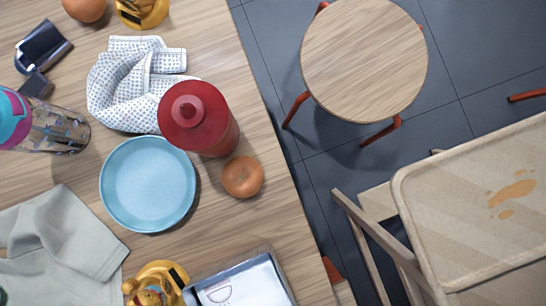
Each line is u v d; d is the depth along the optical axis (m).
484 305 0.770
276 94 1.354
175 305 0.574
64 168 0.602
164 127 0.415
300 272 0.595
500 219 0.575
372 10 0.910
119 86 0.585
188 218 0.599
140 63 0.580
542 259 0.775
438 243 0.573
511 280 0.773
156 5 0.595
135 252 0.596
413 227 0.567
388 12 0.910
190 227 0.598
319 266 0.596
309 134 1.348
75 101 0.607
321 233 1.332
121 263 0.596
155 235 0.598
